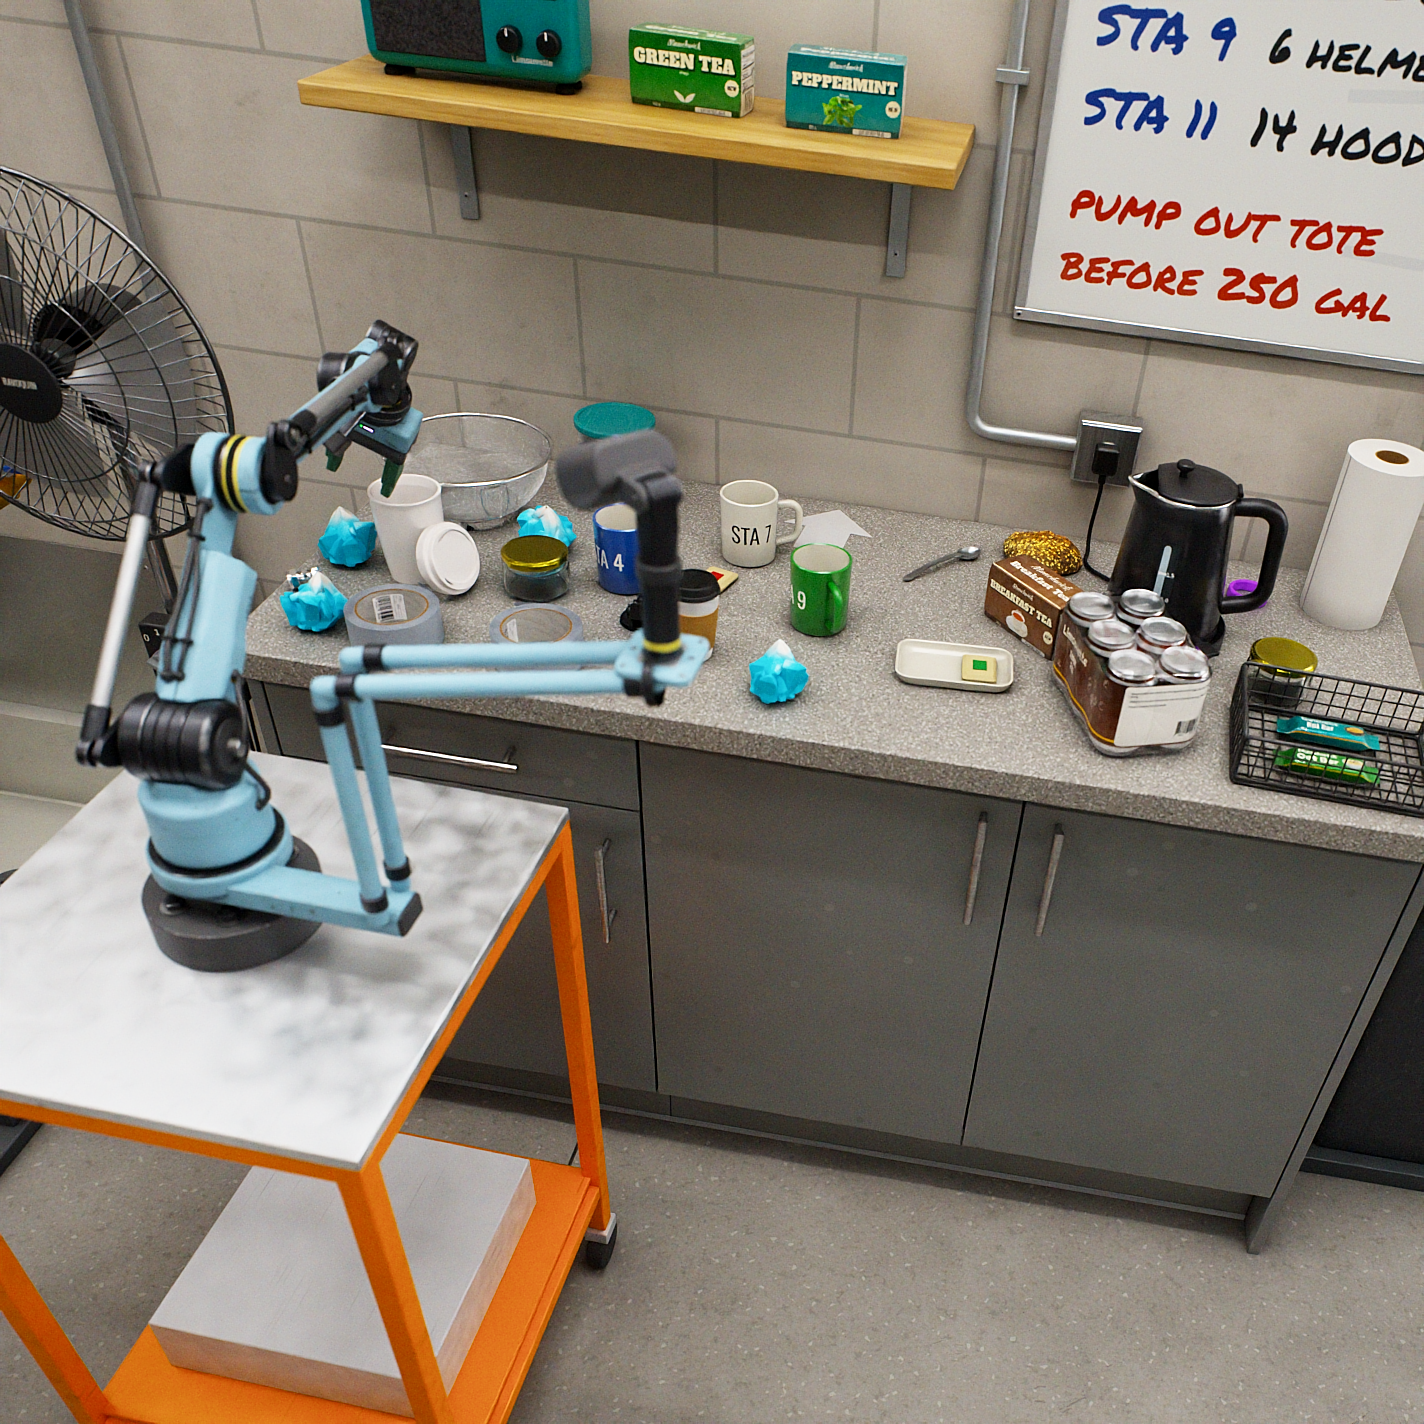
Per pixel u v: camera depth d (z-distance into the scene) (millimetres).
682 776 1640
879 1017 1873
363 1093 1129
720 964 1850
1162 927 1687
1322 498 1894
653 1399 1841
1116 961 1737
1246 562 1966
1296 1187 2214
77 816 1363
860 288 1798
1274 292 1714
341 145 1776
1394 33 1518
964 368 1848
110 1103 1099
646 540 925
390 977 1233
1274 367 1787
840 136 1540
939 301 1794
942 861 1669
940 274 1772
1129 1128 1950
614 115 1522
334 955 1248
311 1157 1085
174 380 1574
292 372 1997
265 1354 1530
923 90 1635
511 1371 1646
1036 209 1687
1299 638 1807
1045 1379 1914
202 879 1170
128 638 2371
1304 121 1587
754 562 1815
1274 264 1693
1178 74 1574
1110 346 1800
